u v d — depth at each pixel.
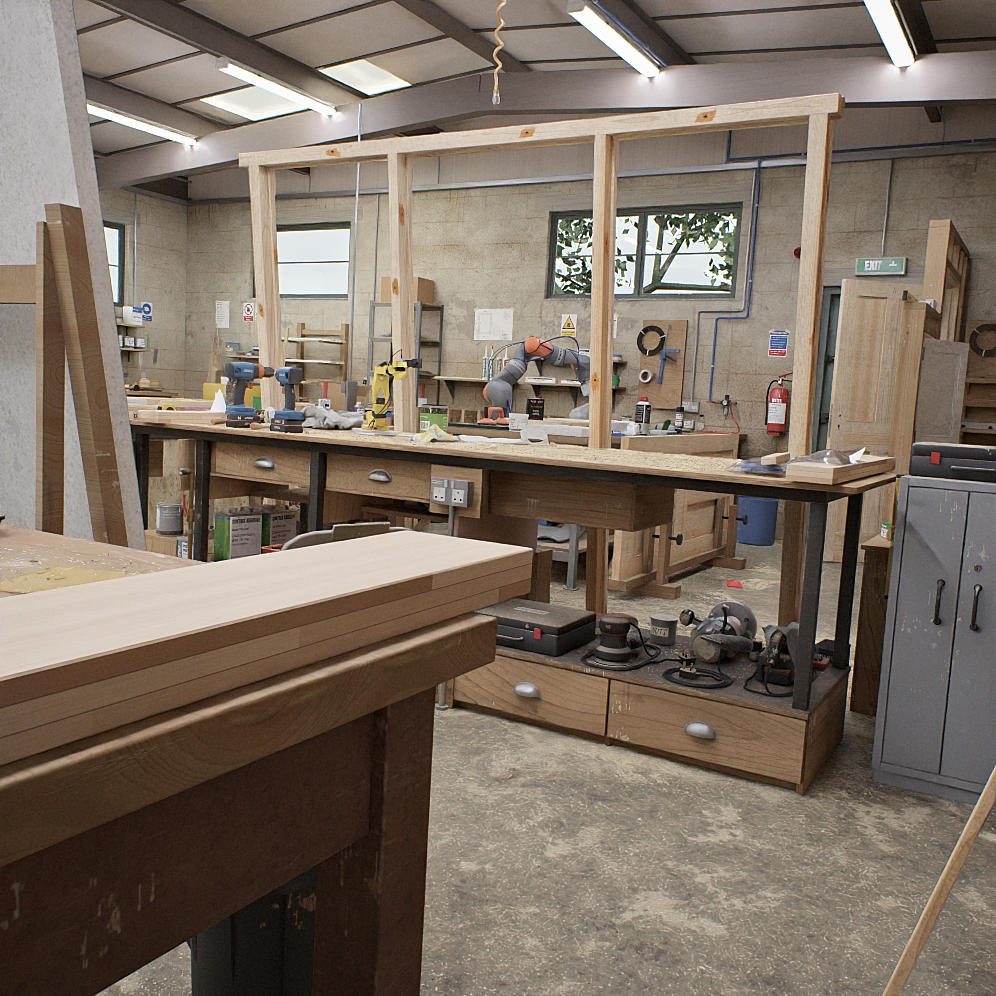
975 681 2.703
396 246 4.086
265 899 1.543
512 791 2.636
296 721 0.619
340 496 3.680
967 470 2.728
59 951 0.542
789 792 2.742
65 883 0.541
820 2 5.838
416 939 0.842
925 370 5.655
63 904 0.541
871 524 6.986
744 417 8.099
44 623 0.563
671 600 5.305
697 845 2.379
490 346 9.284
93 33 7.153
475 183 9.194
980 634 2.689
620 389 8.641
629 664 3.070
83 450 1.853
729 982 1.825
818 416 7.835
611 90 6.851
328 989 0.822
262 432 3.568
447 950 1.875
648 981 1.813
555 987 1.778
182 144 8.990
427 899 2.056
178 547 3.962
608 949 1.910
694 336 8.270
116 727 0.524
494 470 3.365
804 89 6.200
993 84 5.674
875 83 5.989
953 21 5.890
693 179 8.188
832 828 2.523
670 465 2.969
